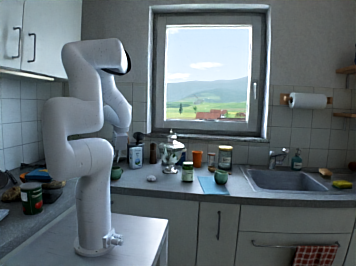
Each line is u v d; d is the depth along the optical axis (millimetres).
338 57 1387
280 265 992
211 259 1038
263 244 993
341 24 1357
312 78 1430
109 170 564
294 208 955
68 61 523
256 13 1561
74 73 520
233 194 989
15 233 594
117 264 513
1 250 522
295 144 1484
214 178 1116
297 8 1393
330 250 906
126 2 1558
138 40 1576
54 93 1601
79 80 519
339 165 1451
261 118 1639
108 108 899
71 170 471
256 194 991
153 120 1760
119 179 1152
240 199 966
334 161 1454
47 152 468
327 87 1416
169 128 1748
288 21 1413
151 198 1048
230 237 1012
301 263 933
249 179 1202
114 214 772
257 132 1654
